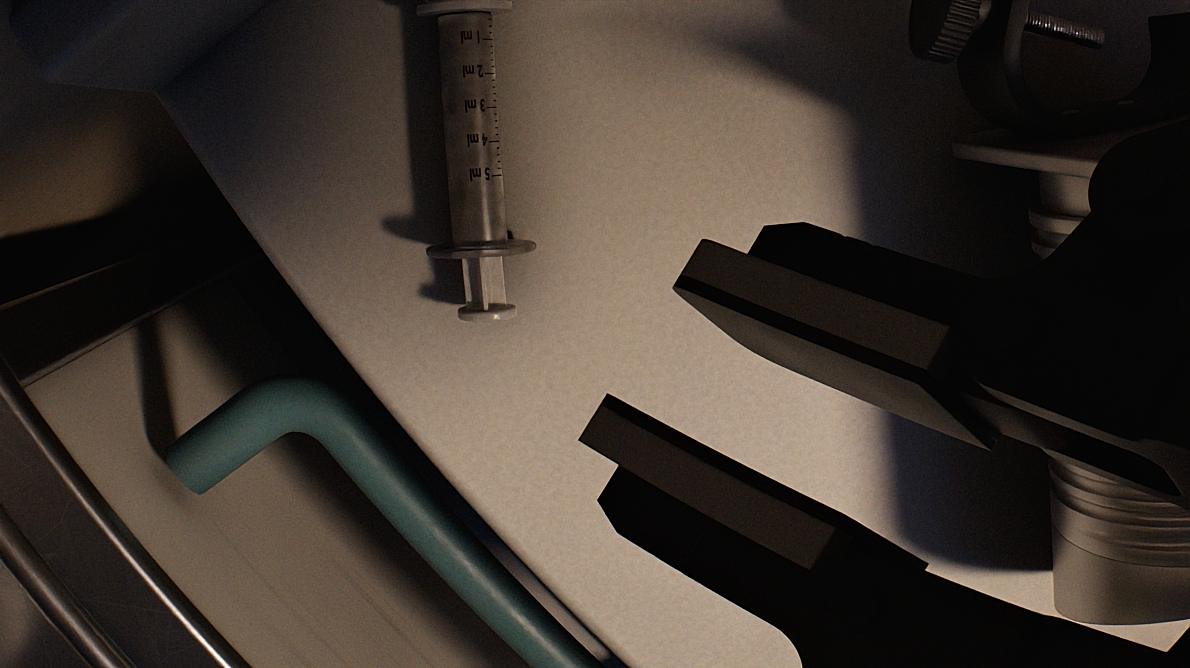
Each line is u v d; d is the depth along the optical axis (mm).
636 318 316
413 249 306
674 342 317
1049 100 345
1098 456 115
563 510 306
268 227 299
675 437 121
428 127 310
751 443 318
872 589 97
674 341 317
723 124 326
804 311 124
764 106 328
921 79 338
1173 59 312
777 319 125
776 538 108
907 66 337
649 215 320
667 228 320
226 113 300
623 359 314
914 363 113
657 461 121
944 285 122
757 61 329
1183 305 114
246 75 302
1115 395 99
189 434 337
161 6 230
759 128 328
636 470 121
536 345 310
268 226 299
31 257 450
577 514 307
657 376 315
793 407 322
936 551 325
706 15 328
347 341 300
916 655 92
